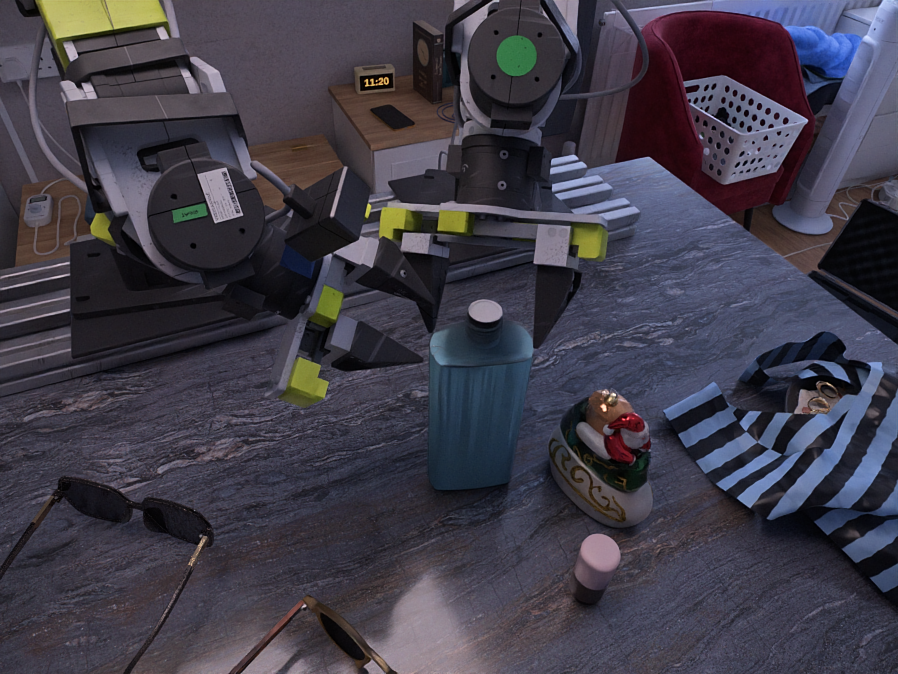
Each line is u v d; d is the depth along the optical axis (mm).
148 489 573
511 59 365
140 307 674
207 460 597
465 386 481
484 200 436
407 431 630
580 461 551
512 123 378
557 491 585
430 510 566
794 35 2182
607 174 1014
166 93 368
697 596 516
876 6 2566
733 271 838
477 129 437
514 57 365
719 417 622
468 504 572
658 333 745
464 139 449
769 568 535
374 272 447
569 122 1991
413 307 765
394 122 1753
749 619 503
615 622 499
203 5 1675
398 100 1880
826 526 540
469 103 412
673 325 756
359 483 585
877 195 2782
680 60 2085
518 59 365
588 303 781
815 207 2499
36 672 458
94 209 363
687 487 592
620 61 2240
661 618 502
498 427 522
